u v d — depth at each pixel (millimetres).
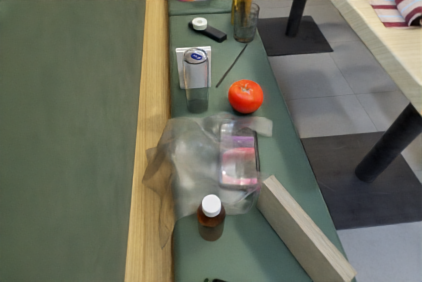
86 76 305
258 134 648
